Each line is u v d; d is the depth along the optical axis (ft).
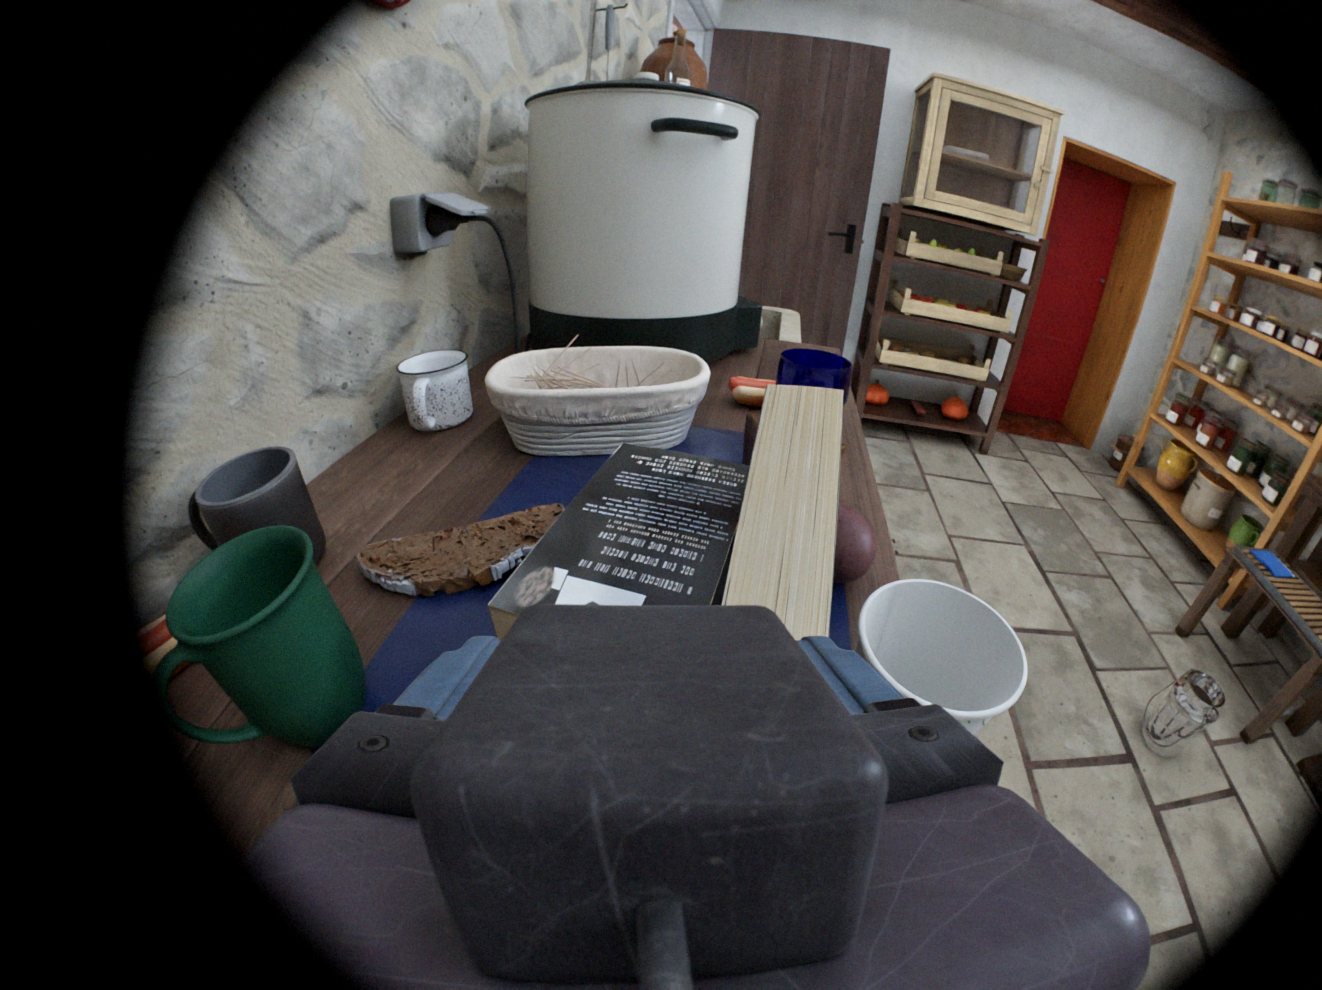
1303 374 5.093
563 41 2.328
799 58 6.131
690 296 2.248
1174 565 6.528
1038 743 3.901
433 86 1.479
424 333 1.936
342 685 0.683
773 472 0.849
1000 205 6.866
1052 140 5.929
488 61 1.753
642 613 0.179
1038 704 4.279
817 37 5.923
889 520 6.742
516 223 2.510
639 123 1.720
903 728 0.230
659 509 0.955
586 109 1.670
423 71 1.385
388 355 1.722
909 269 8.404
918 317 7.757
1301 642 4.765
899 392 9.683
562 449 1.662
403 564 1.089
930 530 6.647
